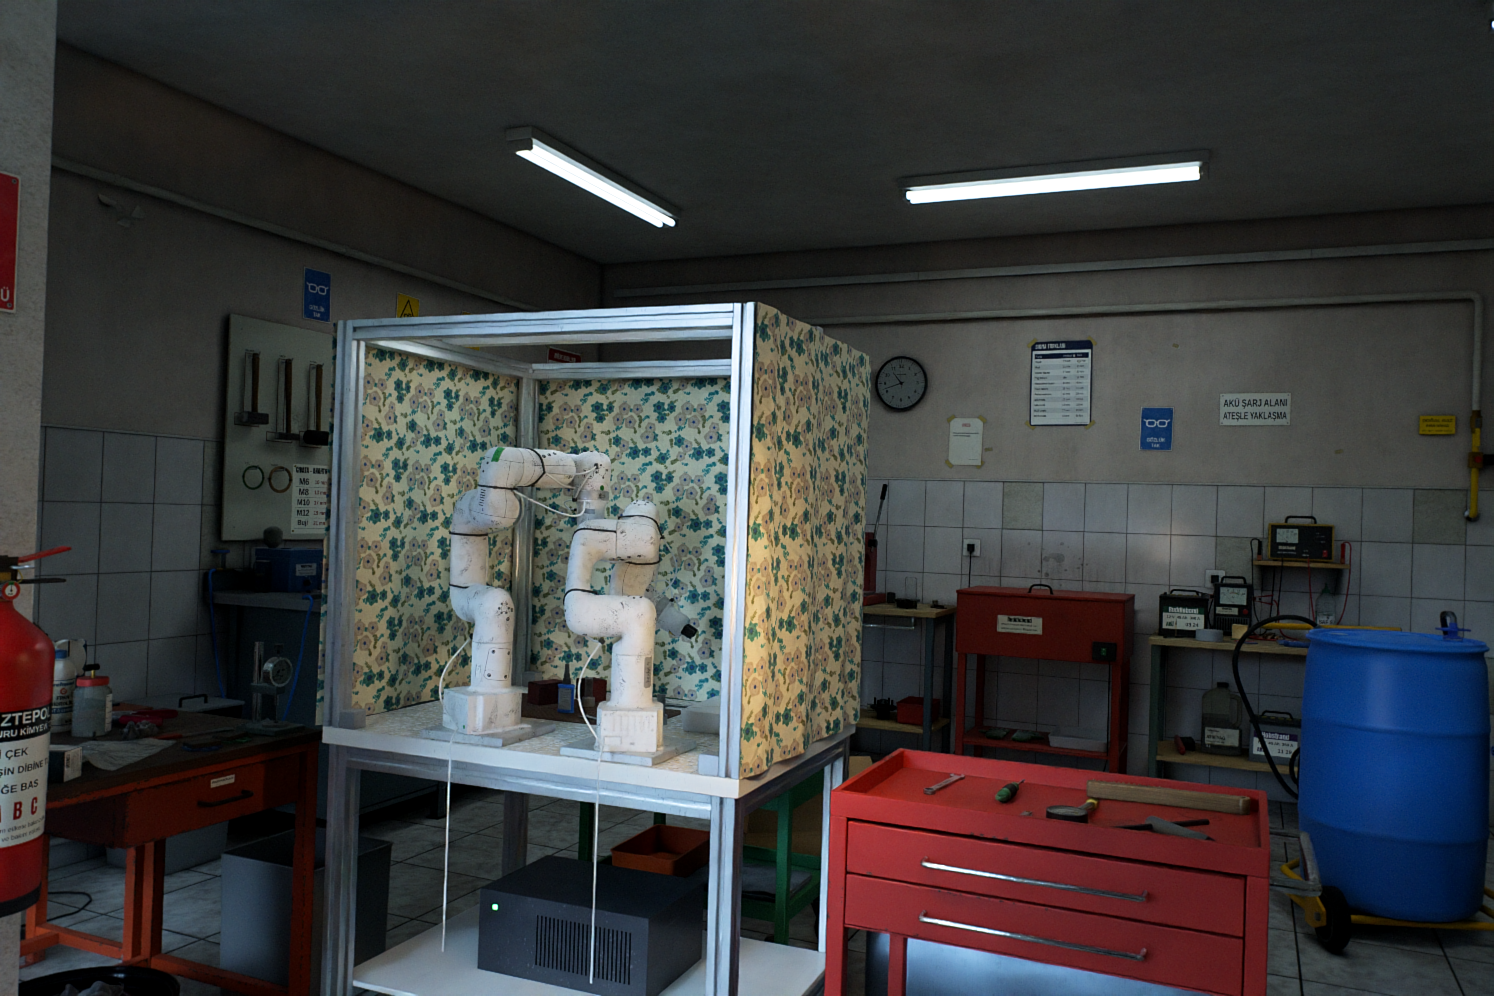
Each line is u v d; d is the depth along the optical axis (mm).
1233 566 5254
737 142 4403
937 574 5818
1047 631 5086
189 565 4125
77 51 3685
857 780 1952
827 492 2365
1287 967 3192
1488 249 4876
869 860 1831
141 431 3933
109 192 3801
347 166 4790
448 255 5403
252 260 4349
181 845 3694
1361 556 5044
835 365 2381
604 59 3634
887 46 3463
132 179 3877
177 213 4042
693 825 4444
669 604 2483
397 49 3608
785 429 2121
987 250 5752
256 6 3327
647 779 2040
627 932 2291
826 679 2382
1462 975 3176
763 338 2003
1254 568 5218
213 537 4218
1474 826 3360
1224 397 5283
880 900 1822
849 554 2513
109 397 3820
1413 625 4956
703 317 2029
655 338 2439
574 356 6422
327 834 2325
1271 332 5212
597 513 2425
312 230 4621
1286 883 1623
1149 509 5409
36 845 1608
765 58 3584
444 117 4228
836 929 1851
